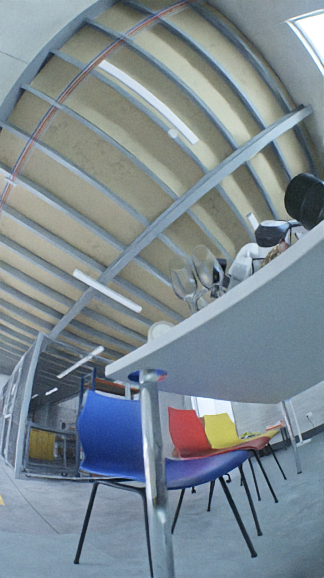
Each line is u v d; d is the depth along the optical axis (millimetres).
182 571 176
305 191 263
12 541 204
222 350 360
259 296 253
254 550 181
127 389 3387
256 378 550
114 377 417
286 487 664
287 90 1259
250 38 709
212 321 285
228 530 412
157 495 223
